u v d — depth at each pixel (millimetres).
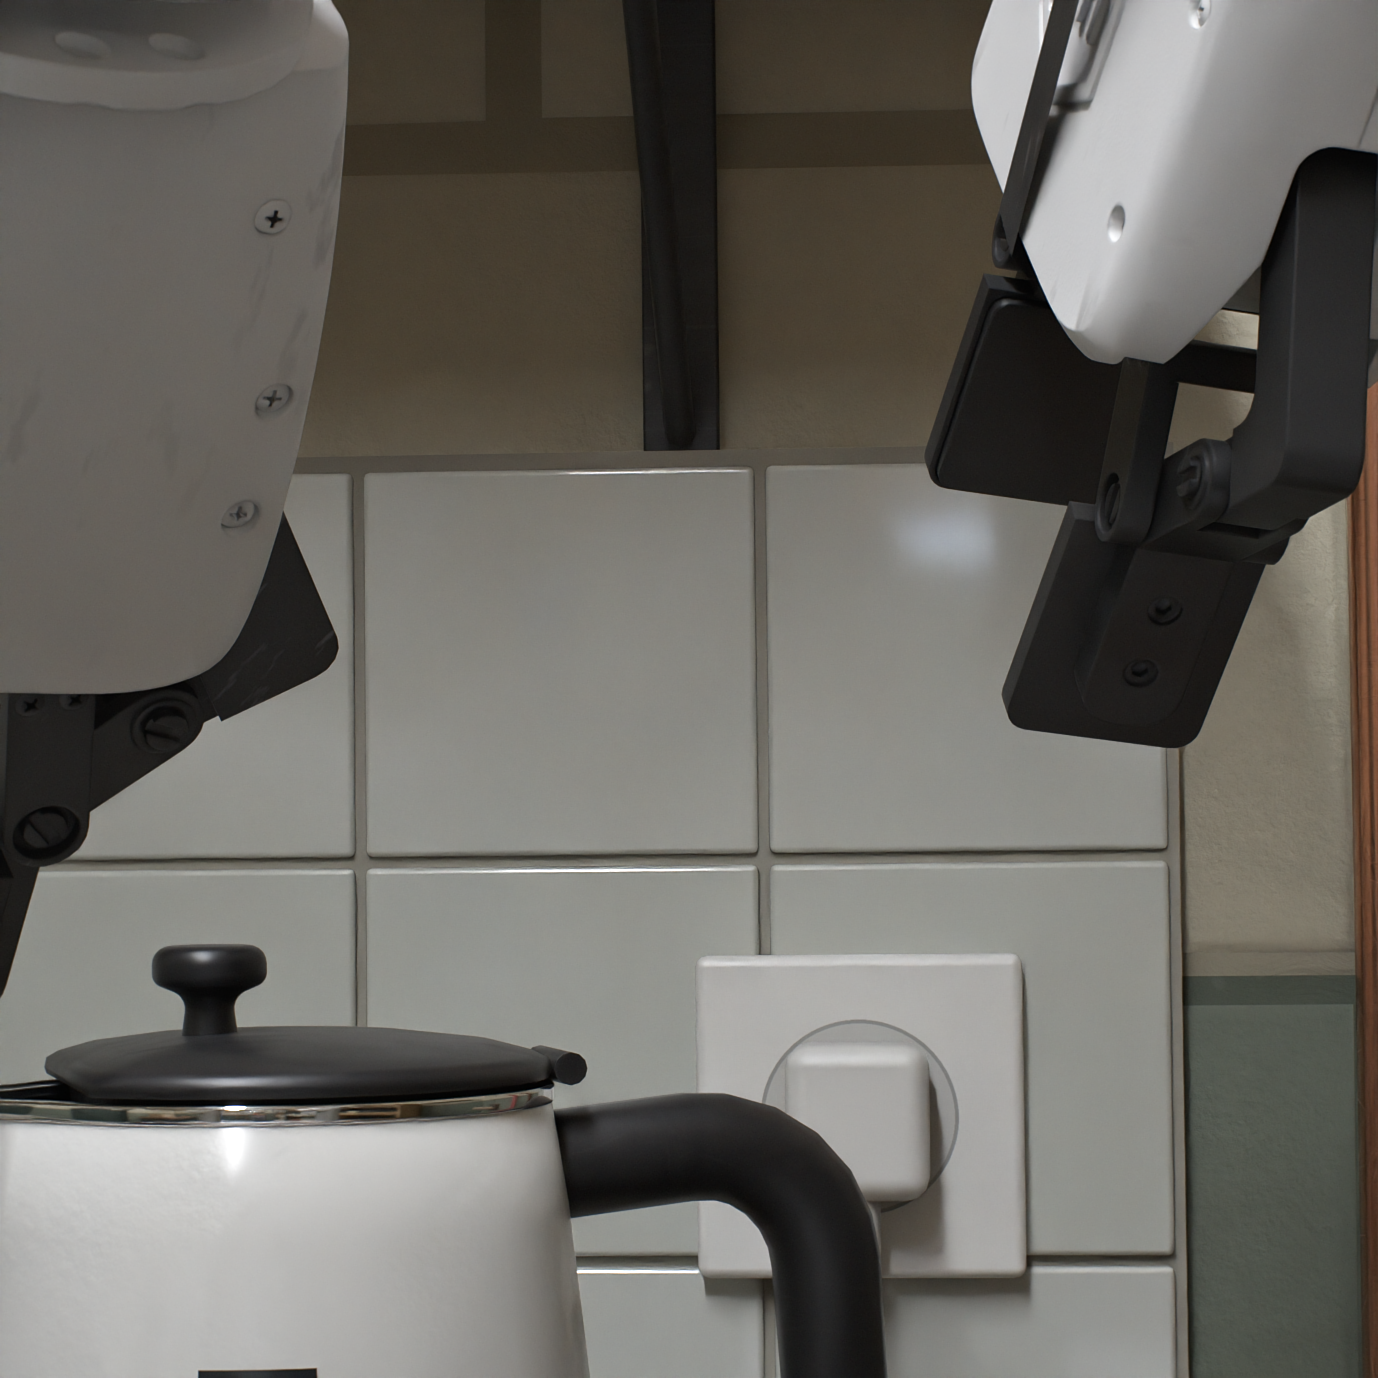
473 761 1023
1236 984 1019
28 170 460
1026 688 608
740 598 1020
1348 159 552
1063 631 603
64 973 1028
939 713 1015
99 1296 765
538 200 1041
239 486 504
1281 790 1019
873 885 1013
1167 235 550
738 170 1037
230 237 479
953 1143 1000
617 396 1037
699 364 1027
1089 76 573
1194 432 1025
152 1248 762
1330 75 538
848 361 1033
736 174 1037
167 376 487
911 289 1032
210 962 810
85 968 1028
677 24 1031
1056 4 579
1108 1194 1005
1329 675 1019
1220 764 1021
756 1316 1011
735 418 1034
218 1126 765
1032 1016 1009
